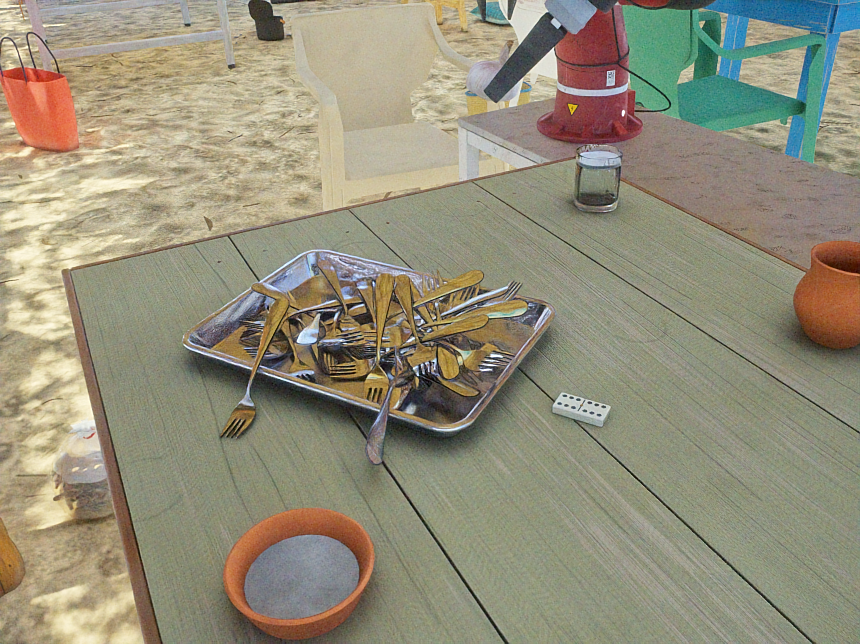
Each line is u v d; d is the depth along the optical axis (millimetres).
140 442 708
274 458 684
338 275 957
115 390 778
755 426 699
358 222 1099
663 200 1130
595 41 1449
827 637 516
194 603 556
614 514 614
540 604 545
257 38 5751
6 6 7309
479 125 1631
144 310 910
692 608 538
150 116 4180
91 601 1481
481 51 5177
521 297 852
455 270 969
